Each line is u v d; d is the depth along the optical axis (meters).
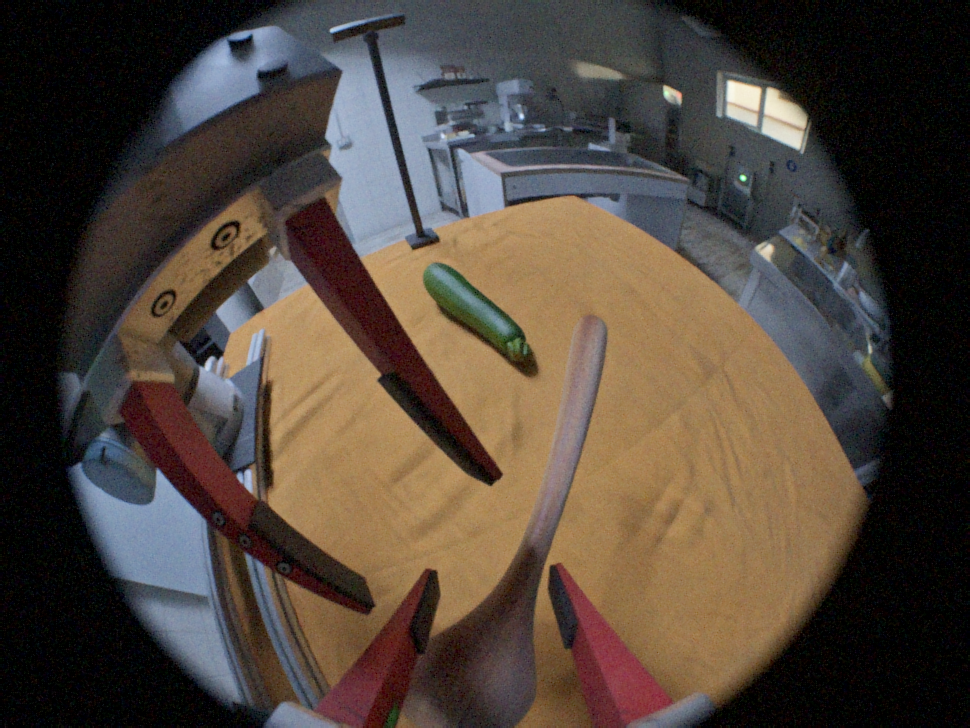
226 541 0.205
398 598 0.182
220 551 0.189
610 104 2.196
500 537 0.211
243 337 0.460
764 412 0.213
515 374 0.310
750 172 1.574
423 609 0.054
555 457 0.097
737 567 0.125
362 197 2.328
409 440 0.279
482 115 1.850
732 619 0.087
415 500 0.240
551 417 0.273
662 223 1.311
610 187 0.986
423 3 0.699
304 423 0.307
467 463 0.056
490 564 0.197
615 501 0.211
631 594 0.154
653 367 0.287
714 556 0.146
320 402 0.323
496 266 0.440
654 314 0.336
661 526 0.185
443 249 0.501
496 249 0.475
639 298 0.358
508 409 0.285
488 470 0.058
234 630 0.113
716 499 0.181
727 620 0.090
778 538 0.115
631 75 1.742
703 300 0.342
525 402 0.287
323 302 0.056
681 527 0.178
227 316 1.654
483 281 0.419
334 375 0.347
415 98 1.710
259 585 0.156
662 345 0.303
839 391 0.191
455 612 0.171
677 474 0.210
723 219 2.477
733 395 0.241
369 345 0.051
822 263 0.326
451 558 0.204
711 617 0.102
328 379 0.345
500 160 1.023
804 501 0.118
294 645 0.120
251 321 0.491
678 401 0.256
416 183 2.466
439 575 0.194
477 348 0.339
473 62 1.507
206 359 1.990
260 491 0.241
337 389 0.332
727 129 1.499
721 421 0.228
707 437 0.223
